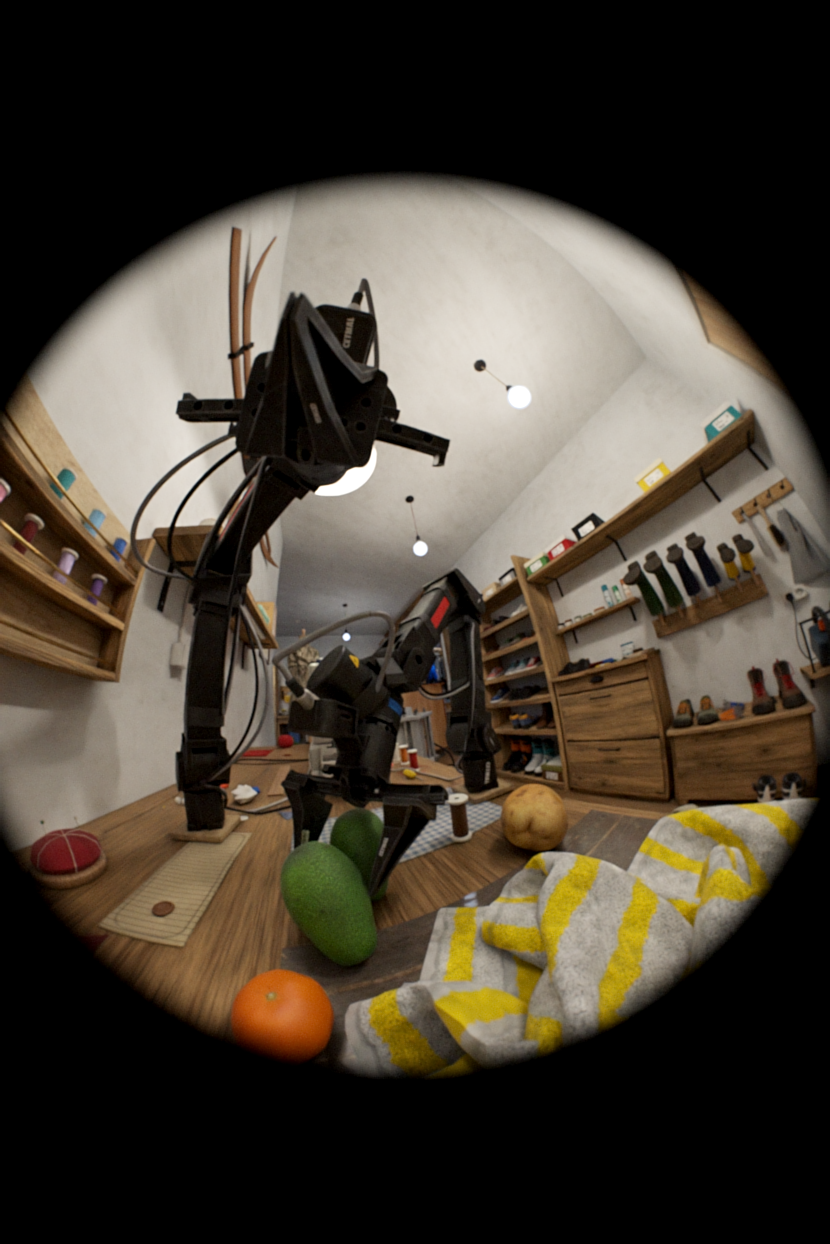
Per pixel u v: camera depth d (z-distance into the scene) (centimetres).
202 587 27.6
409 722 153.0
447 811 30.9
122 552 25.6
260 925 9.1
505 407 131.8
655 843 9.2
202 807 21.9
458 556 333.0
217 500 70.7
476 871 16.1
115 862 9.1
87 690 20.0
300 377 5.2
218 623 29.6
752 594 50.8
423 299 64.2
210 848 18.3
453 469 190.9
